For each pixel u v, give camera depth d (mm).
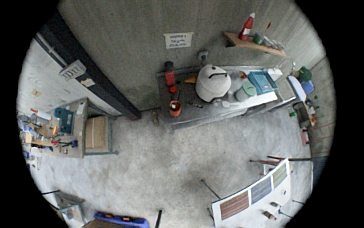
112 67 682
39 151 536
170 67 659
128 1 285
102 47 486
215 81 629
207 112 802
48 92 543
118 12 323
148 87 1088
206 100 784
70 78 411
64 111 671
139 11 359
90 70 519
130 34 480
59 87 586
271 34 513
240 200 553
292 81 969
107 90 751
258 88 839
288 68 1064
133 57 661
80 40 361
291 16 254
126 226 740
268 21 399
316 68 849
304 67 996
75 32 296
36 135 385
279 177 582
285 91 1044
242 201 546
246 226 397
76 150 661
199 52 721
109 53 553
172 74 737
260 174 1183
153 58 724
